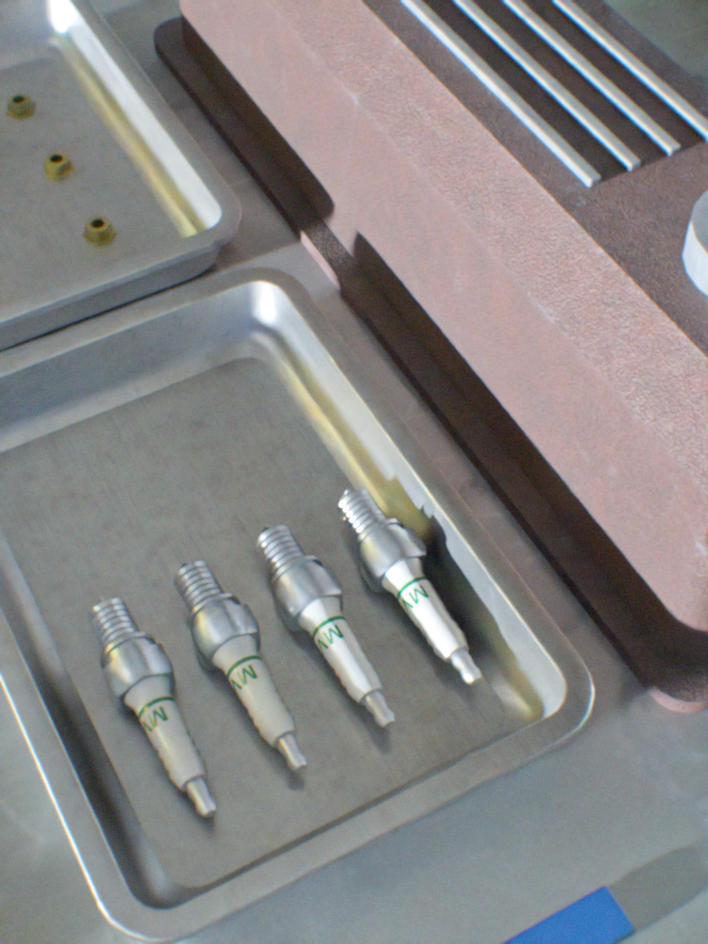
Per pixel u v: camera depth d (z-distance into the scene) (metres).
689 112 0.463
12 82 0.656
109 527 0.491
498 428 0.506
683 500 0.408
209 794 0.427
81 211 0.597
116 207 0.599
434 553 0.474
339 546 0.485
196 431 0.518
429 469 0.472
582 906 0.403
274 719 0.425
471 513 0.460
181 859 0.414
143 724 0.429
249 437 0.516
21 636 0.448
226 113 0.634
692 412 0.400
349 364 0.503
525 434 0.487
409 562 0.459
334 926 0.404
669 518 0.419
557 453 0.470
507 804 0.427
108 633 0.445
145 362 0.530
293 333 0.528
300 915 0.406
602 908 0.402
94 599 0.472
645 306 0.413
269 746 0.437
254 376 0.535
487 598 0.450
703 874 0.412
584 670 0.422
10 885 0.413
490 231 0.460
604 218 0.435
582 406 0.443
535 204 0.446
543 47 0.492
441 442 0.519
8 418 0.515
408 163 0.492
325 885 0.412
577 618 0.469
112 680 0.433
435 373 0.531
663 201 0.439
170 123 0.593
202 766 0.418
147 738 0.439
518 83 0.479
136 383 0.531
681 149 0.455
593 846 0.418
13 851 0.420
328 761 0.433
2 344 0.543
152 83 0.661
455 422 0.515
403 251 0.524
